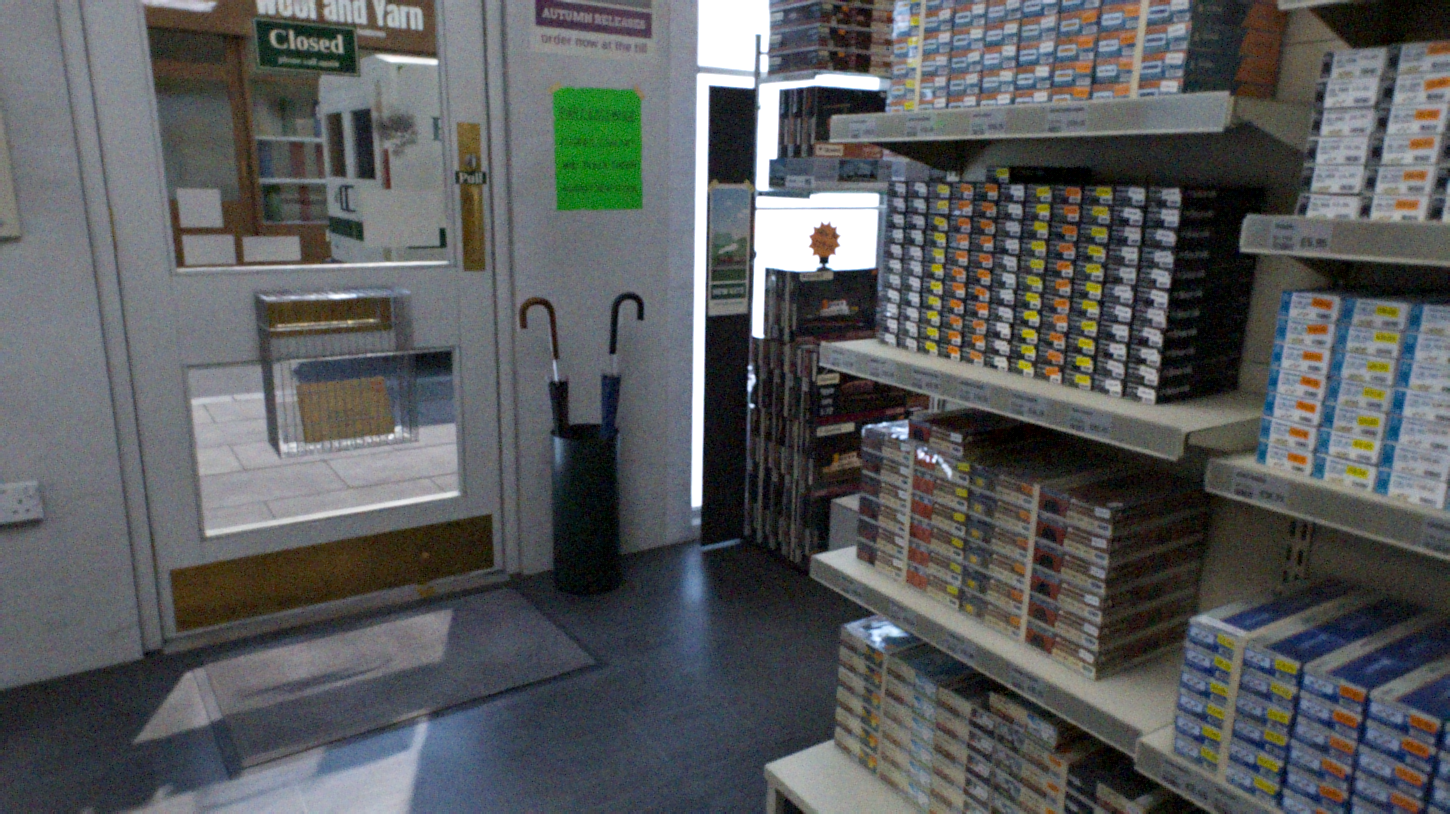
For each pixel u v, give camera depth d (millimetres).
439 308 2775
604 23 2809
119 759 2092
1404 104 993
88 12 2222
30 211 2198
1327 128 1051
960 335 1514
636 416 3138
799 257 3475
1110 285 1288
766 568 3129
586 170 2871
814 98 2861
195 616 2600
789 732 2219
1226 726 1117
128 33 2268
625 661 2522
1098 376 1318
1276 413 1125
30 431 2282
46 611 2375
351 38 2498
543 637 2627
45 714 2257
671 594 2924
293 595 2723
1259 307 1326
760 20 3117
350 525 2768
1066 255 1340
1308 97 1249
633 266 3020
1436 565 1191
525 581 2997
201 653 2535
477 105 2715
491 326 2867
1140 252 1251
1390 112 1000
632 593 2925
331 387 2670
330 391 2666
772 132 3305
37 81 2159
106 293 2329
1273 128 1093
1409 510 991
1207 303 1269
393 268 2690
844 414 3019
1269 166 1296
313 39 2453
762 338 3134
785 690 2397
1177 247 1236
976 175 1702
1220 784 1117
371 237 2653
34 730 2195
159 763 2078
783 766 1784
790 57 2920
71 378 2302
